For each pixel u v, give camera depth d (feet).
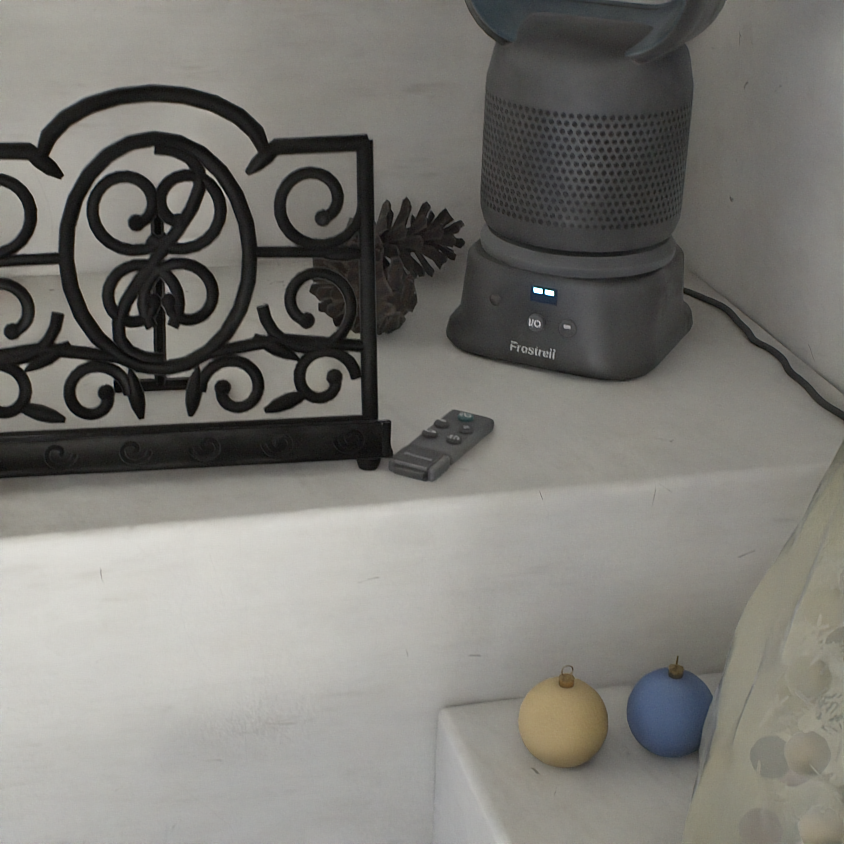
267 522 3.423
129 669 3.479
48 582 3.344
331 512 3.461
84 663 3.445
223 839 3.731
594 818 3.366
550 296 4.113
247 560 3.444
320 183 4.865
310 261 4.936
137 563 3.379
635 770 3.521
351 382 4.090
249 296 3.644
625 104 3.910
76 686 3.463
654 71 3.925
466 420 3.804
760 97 4.476
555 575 3.667
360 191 3.649
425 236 4.734
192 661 3.512
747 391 4.121
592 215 4.019
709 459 3.747
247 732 3.626
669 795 3.445
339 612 3.558
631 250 4.151
